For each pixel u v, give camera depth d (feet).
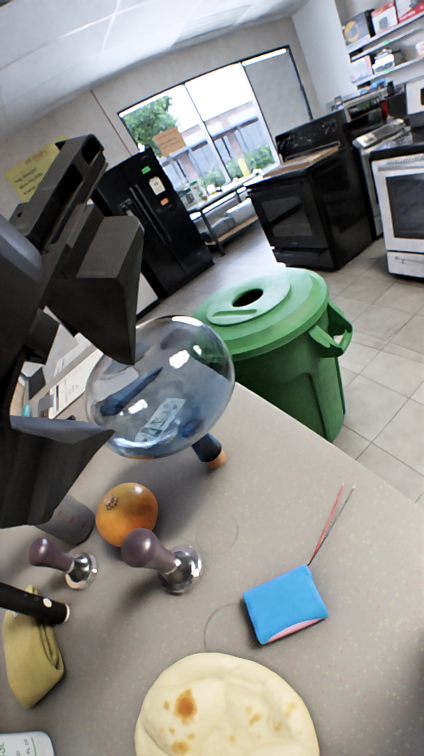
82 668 0.991
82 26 4.693
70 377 3.004
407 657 0.581
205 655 0.816
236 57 9.378
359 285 6.509
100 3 4.192
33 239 0.272
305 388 3.450
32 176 9.149
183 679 0.786
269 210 7.790
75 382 2.827
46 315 0.224
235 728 0.634
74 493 1.742
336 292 6.778
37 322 0.212
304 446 1.176
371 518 0.869
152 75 8.737
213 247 14.342
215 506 1.214
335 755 0.513
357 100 6.633
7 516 0.247
